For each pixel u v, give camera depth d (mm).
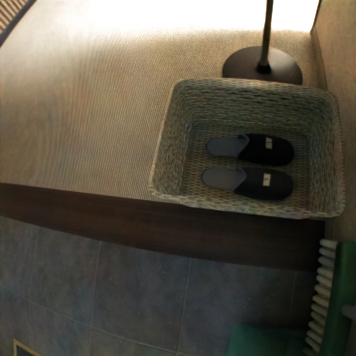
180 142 638
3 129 906
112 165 747
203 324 604
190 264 645
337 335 341
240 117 667
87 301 661
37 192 770
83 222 713
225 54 789
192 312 616
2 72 1060
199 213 667
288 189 610
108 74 851
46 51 999
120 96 810
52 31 1053
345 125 515
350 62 453
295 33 778
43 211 748
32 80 951
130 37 892
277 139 635
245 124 695
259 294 602
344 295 356
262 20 816
